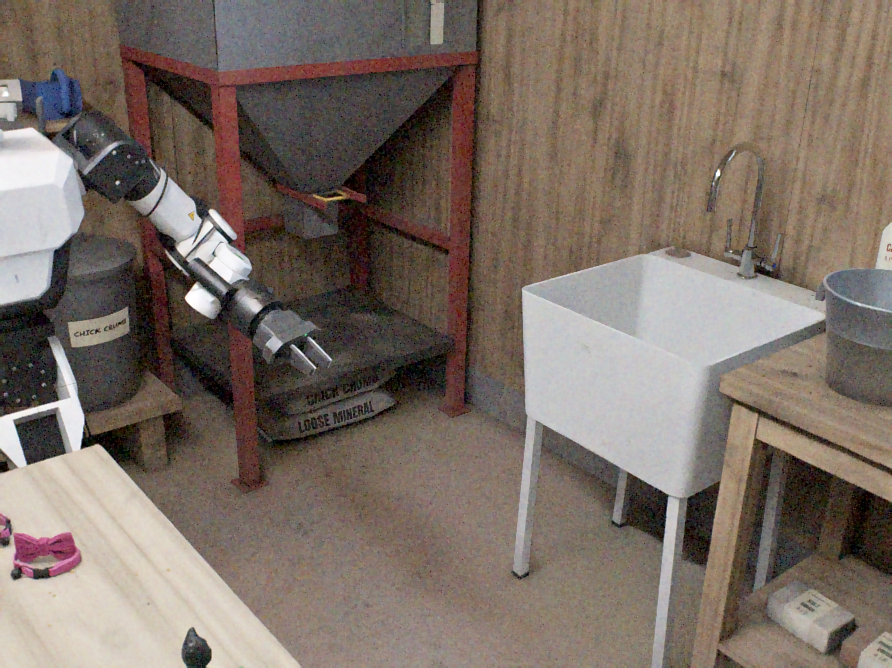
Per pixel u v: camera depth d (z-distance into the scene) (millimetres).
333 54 2745
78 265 2819
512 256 3253
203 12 2528
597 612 2551
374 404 3487
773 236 2440
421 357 3361
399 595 2597
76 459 1604
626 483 2844
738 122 2442
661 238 2727
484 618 2519
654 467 2138
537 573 2698
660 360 2029
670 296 2583
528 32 2949
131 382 3075
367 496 3037
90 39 3006
